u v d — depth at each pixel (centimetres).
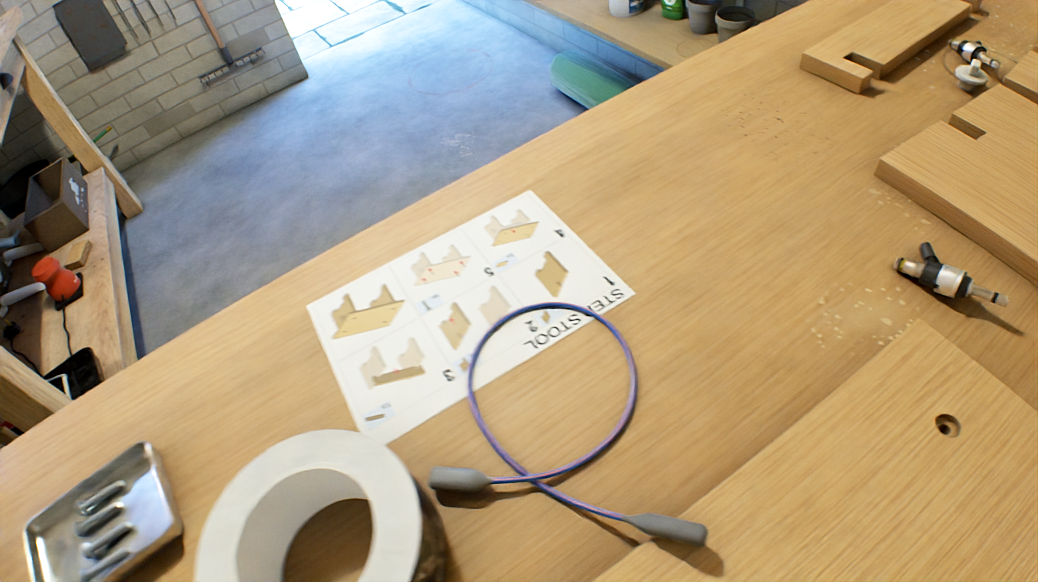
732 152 46.8
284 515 29.6
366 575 24.5
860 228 39.6
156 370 40.2
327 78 250.9
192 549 31.0
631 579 25.7
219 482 33.7
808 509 26.4
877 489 26.5
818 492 26.9
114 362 124.5
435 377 36.4
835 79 51.0
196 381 39.0
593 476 30.9
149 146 230.6
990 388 28.7
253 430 35.8
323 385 37.3
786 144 46.5
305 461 28.5
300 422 35.7
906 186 40.5
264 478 28.2
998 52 52.4
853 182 42.7
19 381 79.0
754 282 37.8
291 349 39.7
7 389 76.8
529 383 35.3
